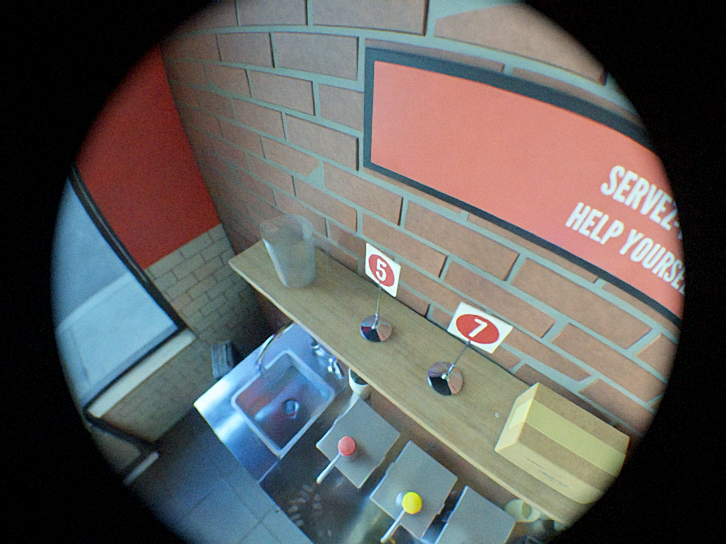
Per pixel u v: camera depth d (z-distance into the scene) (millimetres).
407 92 350
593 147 252
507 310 480
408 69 329
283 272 730
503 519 576
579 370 445
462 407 518
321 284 707
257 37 465
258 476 787
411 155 406
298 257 767
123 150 805
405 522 580
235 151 781
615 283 314
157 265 1115
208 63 614
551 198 313
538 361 502
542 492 417
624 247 284
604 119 230
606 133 236
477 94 298
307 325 628
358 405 757
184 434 1631
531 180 316
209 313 1487
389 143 418
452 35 287
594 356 409
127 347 1994
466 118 323
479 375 561
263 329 1959
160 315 2203
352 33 360
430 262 536
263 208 882
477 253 452
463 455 472
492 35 261
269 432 983
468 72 289
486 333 398
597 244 305
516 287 440
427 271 555
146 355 1365
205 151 931
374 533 703
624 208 263
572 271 361
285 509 734
